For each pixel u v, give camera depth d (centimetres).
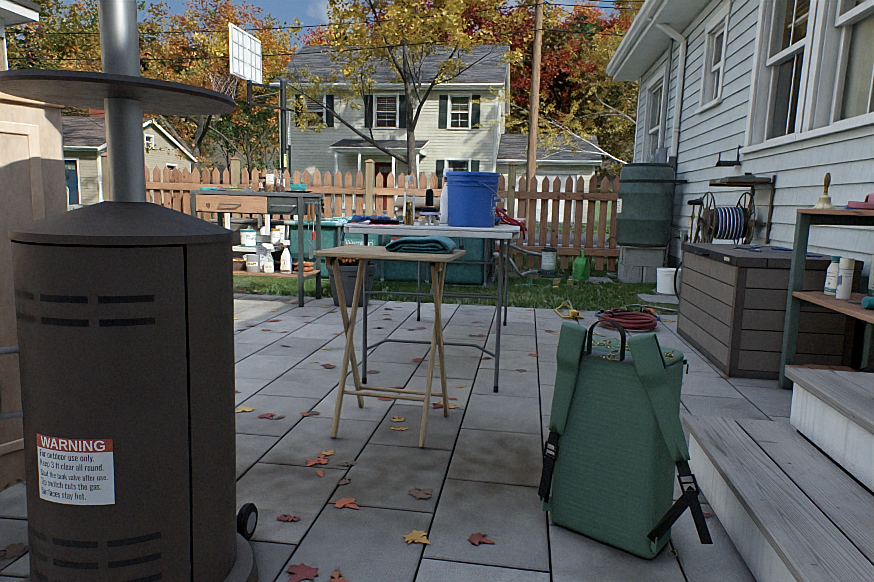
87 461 112.0
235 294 546.6
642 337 145.6
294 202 481.6
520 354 357.1
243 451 212.4
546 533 165.2
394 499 181.1
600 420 157.0
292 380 295.3
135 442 113.3
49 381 111.0
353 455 210.5
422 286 601.2
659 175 668.6
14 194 139.6
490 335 405.7
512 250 780.5
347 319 234.7
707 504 184.2
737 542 159.8
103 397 110.7
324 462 204.0
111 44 117.4
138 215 116.0
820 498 150.8
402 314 472.0
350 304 495.7
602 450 157.4
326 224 649.4
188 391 132.2
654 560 154.4
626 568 150.6
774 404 279.9
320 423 240.1
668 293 616.5
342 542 158.1
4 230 138.6
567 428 163.0
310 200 500.8
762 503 147.0
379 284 605.2
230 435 130.8
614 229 762.6
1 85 109.8
